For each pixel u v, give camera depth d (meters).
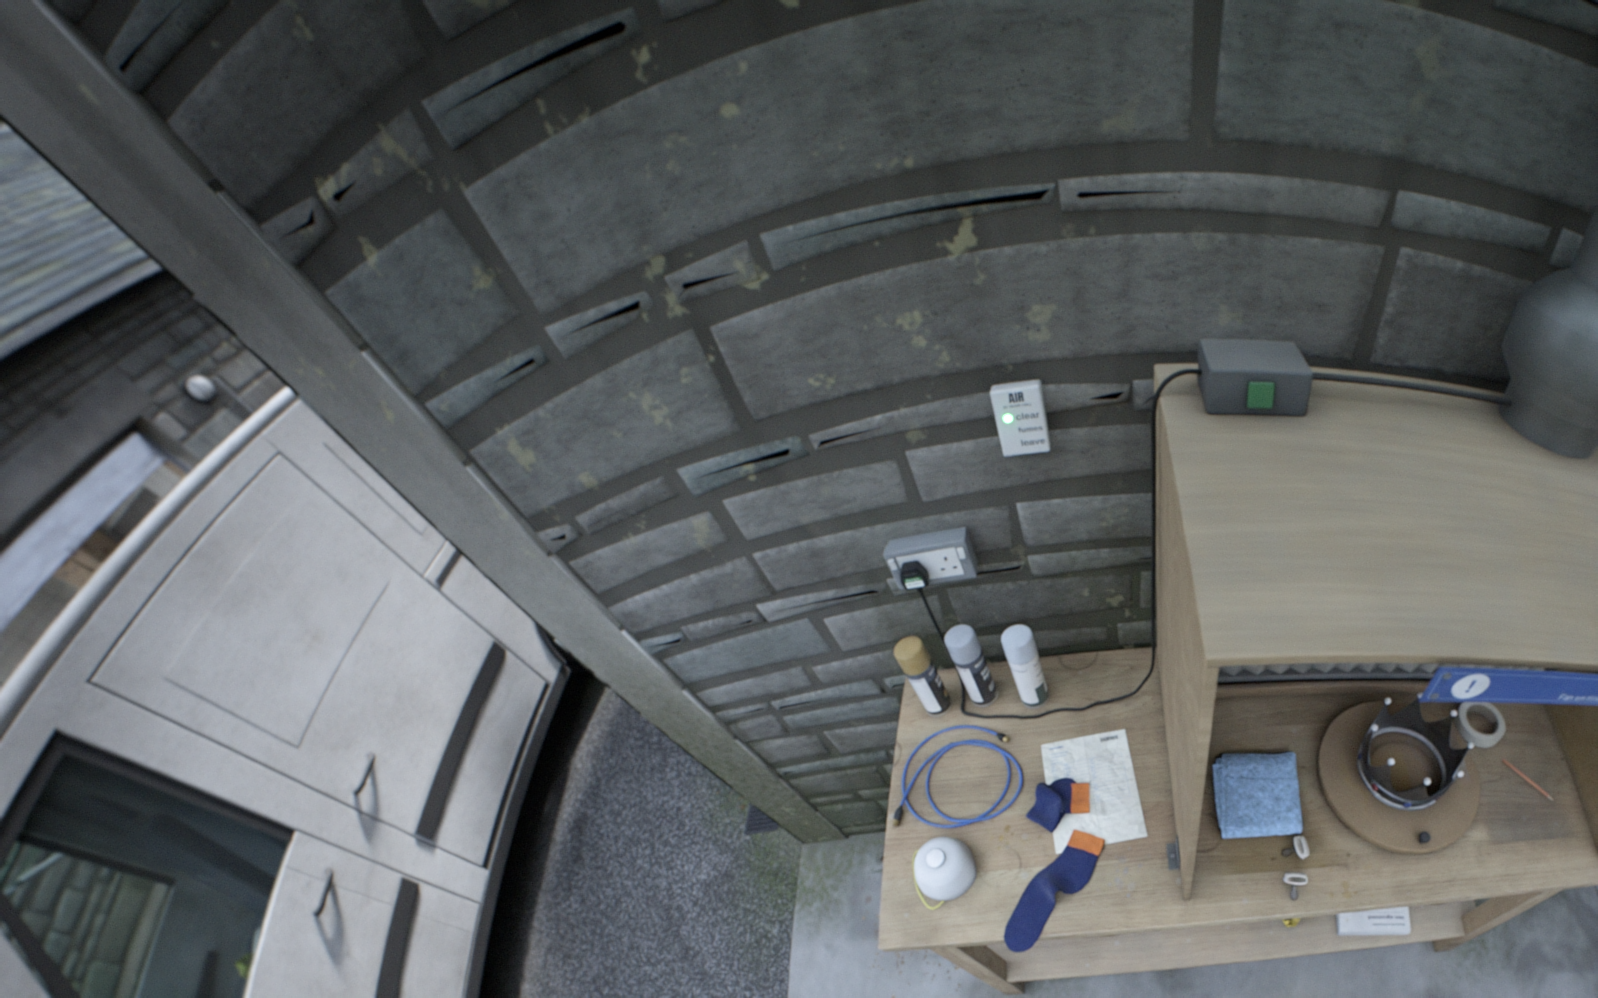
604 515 0.638
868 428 0.665
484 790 1.484
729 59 0.193
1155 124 0.350
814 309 0.481
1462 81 0.281
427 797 1.215
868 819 1.823
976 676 1.081
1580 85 0.255
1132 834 1.081
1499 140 0.335
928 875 0.990
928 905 1.028
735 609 0.928
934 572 0.906
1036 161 0.378
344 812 0.894
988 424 0.709
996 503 0.848
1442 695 0.497
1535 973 1.818
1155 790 1.112
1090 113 0.333
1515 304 0.537
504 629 1.503
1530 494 0.552
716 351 0.488
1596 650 0.470
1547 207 0.402
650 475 0.617
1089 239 0.476
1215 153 0.386
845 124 0.290
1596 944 1.855
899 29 0.217
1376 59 0.274
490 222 0.214
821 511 0.781
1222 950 1.606
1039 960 1.586
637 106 0.195
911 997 1.756
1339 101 0.321
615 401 0.486
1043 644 1.191
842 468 0.722
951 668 1.222
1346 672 1.161
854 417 0.648
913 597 1.012
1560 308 0.431
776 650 1.054
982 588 1.018
